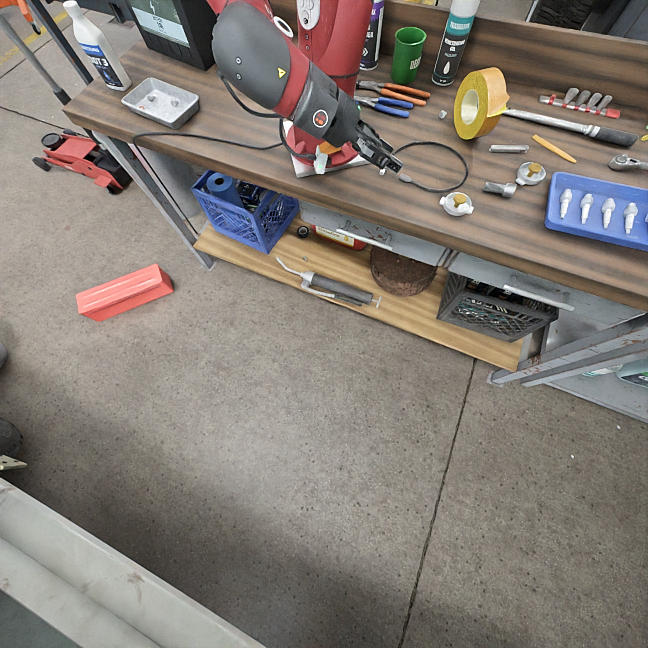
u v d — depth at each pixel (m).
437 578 1.135
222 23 0.372
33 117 2.234
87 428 1.382
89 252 1.756
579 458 1.271
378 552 1.171
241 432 1.353
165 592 0.742
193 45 0.860
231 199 1.287
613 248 0.638
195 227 1.802
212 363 1.479
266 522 1.220
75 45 2.567
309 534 1.200
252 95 0.430
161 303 1.615
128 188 1.937
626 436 1.298
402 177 0.718
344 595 1.125
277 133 0.807
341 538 1.191
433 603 1.109
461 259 0.774
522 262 0.647
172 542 1.205
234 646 0.700
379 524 1.205
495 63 0.832
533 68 0.809
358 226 0.830
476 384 1.399
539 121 0.776
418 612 1.100
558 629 1.073
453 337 1.259
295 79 0.418
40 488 1.296
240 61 0.390
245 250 1.460
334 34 0.534
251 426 1.361
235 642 0.702
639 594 1.103
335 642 1.077
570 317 1.362
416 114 0.817
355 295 1.292
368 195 0.715
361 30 0.544
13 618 0.644
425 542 1.181
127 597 0.740
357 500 1.238
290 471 1.287
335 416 1.366
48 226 1.839
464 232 0.666
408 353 1.466
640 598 1.098
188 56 0.904
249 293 1.620
